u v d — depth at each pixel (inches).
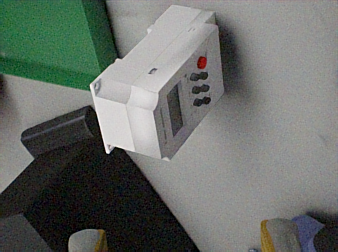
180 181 22.37
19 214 19.73
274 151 19.25
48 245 19.97
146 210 22.90
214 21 17.38
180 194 22.81
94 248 9.42
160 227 23.17
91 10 18.54
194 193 22.38
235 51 17.72
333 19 15.62
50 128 23.32
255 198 20.94
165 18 17.31
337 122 17.42
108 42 19.50
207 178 21.55
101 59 19.37
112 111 15.57
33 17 20.84
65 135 22.77
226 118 19.43
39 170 22.44
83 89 20.40
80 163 21.42
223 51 17.93
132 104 15.14
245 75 18.05
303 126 18.10
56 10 20.10
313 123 17.86
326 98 17.13
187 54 15.86
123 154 22.72
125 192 22.43
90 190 21.46
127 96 15.29
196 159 21.25
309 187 19.41
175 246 23.47
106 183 21.96
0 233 21.04
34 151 24.35
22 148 26.26
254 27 16.92
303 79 17.13
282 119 18.34
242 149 19.88
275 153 19.28
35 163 23.53
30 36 21.49
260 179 20.28
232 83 18.47
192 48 16.04
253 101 18.48
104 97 15.49
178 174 22.19
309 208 19.95
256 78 17.92
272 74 17.55
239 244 22.83
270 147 19.23
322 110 17.43
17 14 21.15
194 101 16.53
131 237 22.20
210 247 23.82
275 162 19.50
